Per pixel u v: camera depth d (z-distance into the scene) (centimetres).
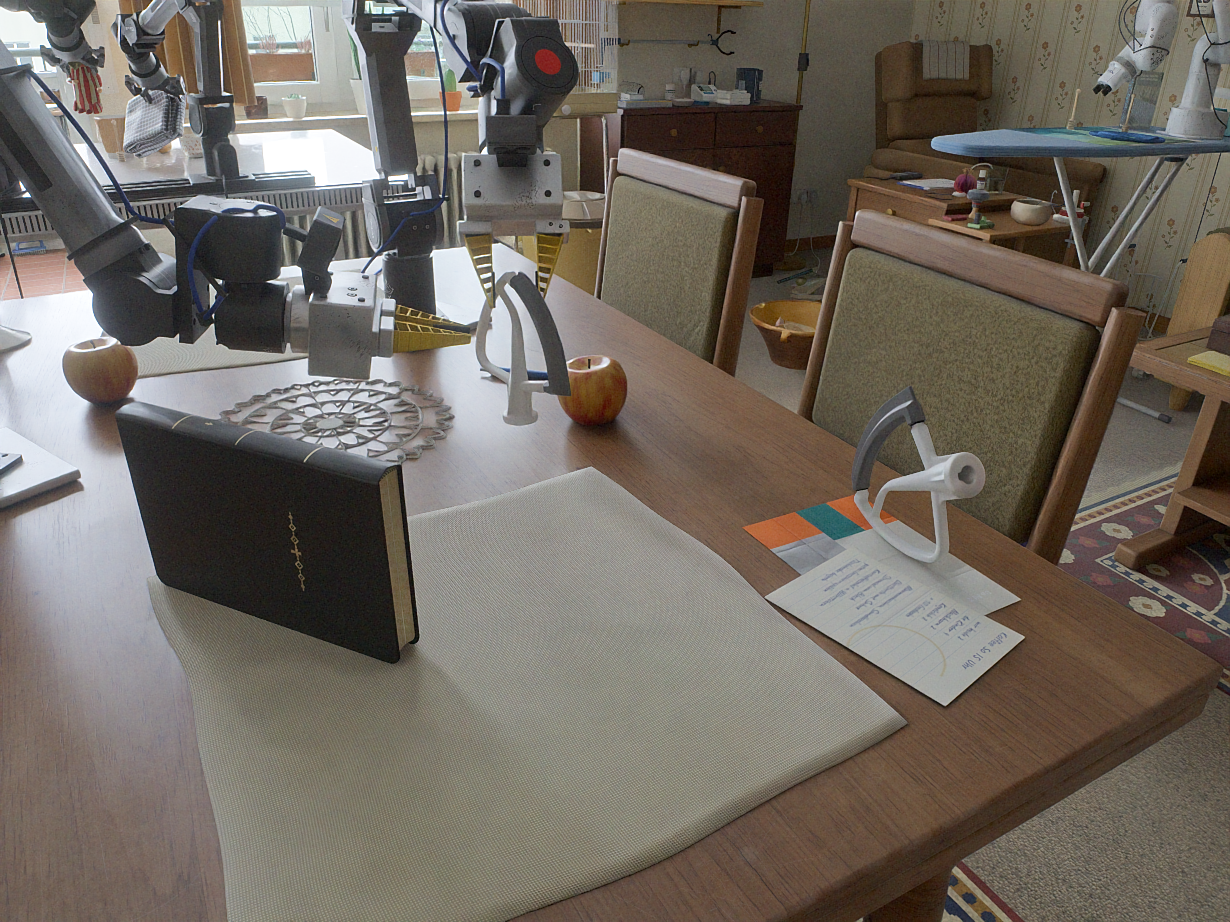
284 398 93.7
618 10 374.3
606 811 46.3
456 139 364.7
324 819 45.3
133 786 46.8
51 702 52.2
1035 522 81.0
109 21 289.8
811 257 465.5
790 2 412.2
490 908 41.0
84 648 56.8
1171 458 259.7
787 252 473.9
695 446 85.7
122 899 40.6
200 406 91.8
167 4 186.0
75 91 202.9
